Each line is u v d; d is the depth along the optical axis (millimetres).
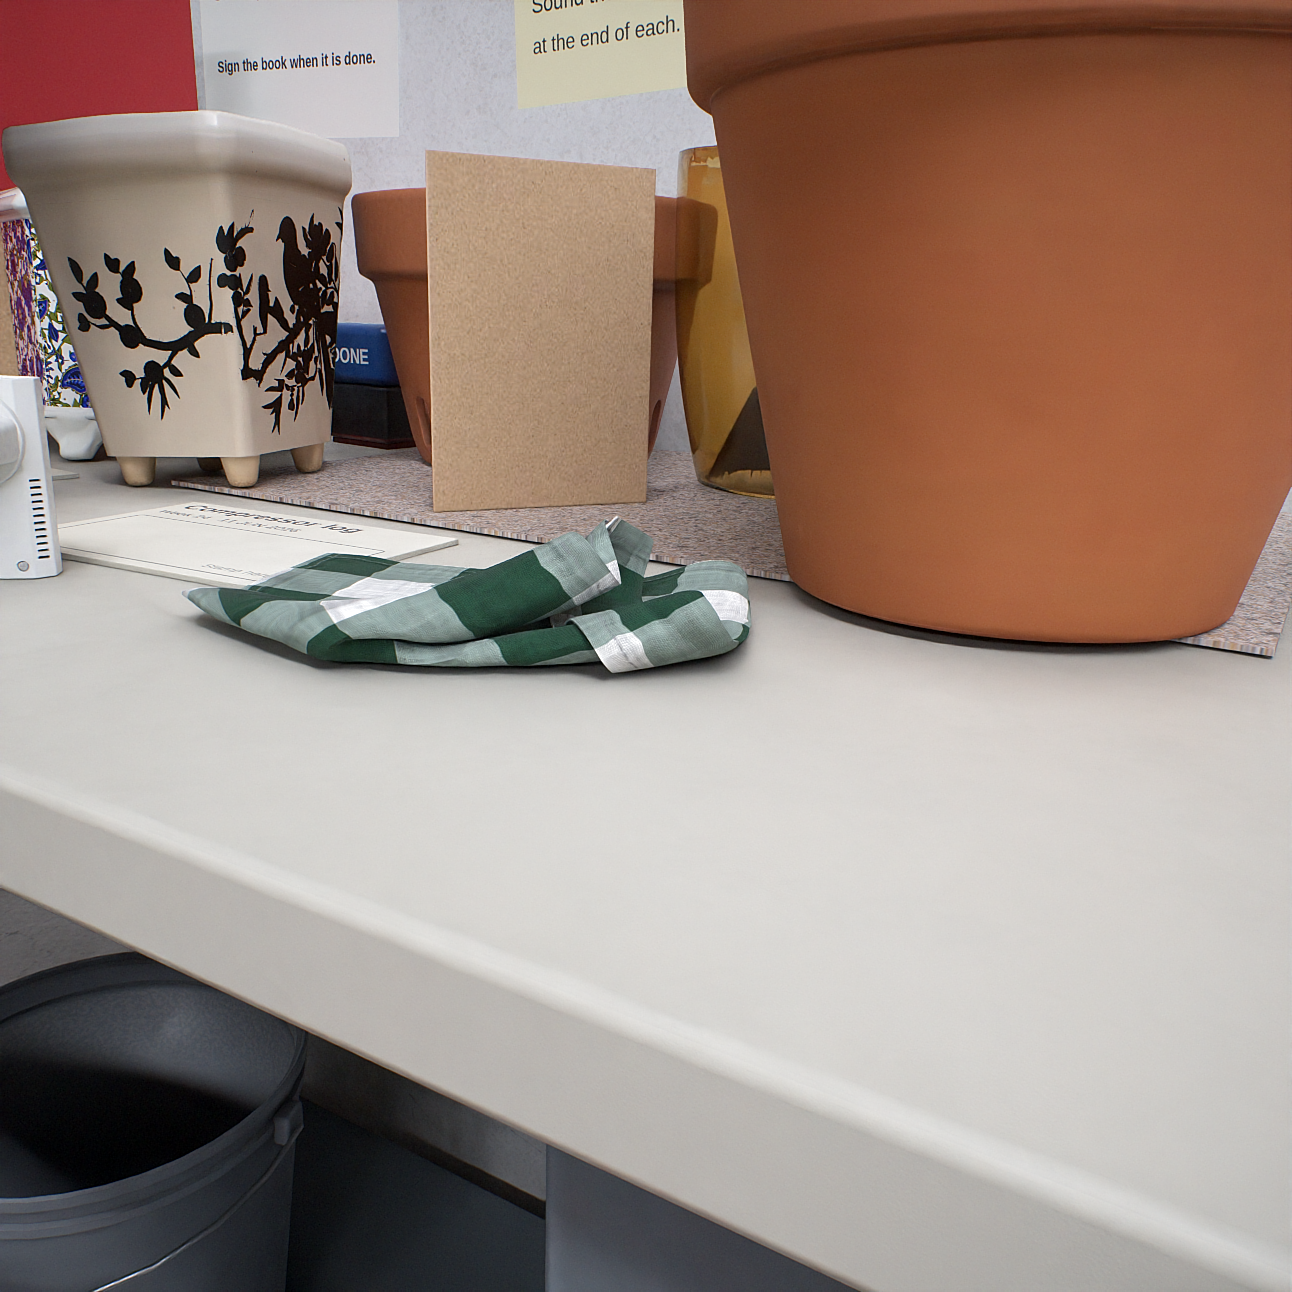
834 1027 161
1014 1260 139
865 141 298
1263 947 185
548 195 504
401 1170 1056
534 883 198
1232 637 354
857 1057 155
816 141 309
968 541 330
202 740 257
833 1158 150
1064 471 313
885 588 351
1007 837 221
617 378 540
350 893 193
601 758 254
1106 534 321
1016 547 326
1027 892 200
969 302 300
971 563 332
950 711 290
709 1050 157
